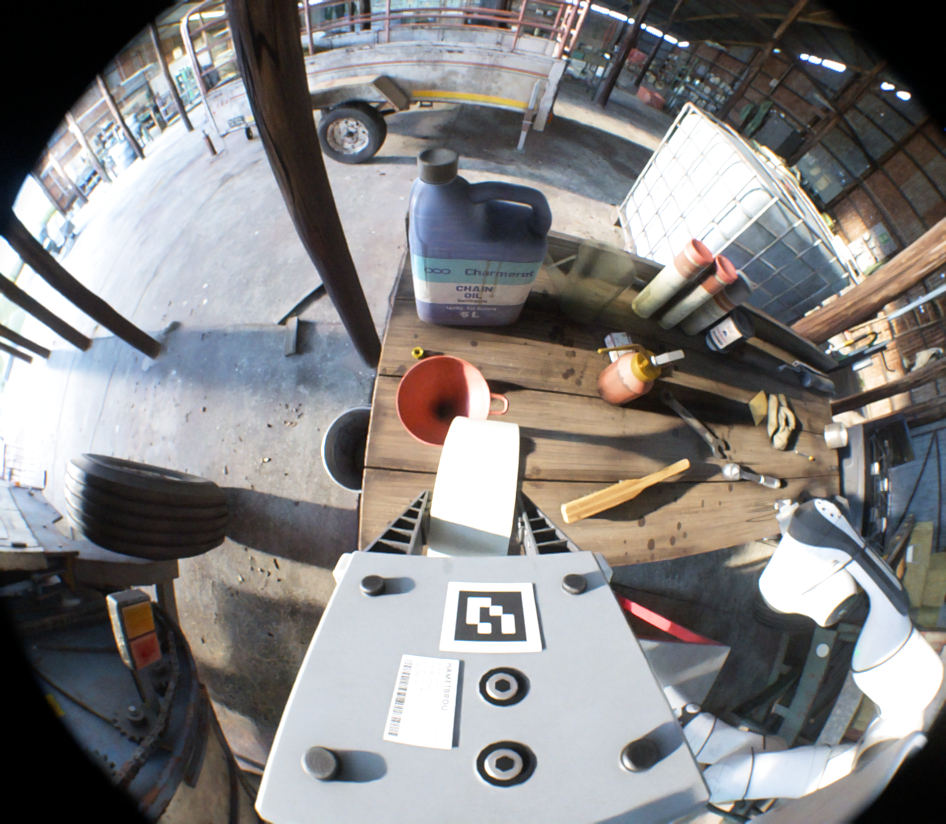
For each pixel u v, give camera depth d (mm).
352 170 1652
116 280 1055
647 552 517
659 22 2990
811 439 706
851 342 863
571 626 53
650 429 574
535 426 532
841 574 210
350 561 67
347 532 1189
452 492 133
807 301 1124
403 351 521
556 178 1941
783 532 405
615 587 1333
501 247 350
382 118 1339
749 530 573
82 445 772
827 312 723
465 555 130
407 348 523
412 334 530
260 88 170
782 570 271
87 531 264
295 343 1292
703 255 414
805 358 777
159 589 608
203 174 1451
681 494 556
